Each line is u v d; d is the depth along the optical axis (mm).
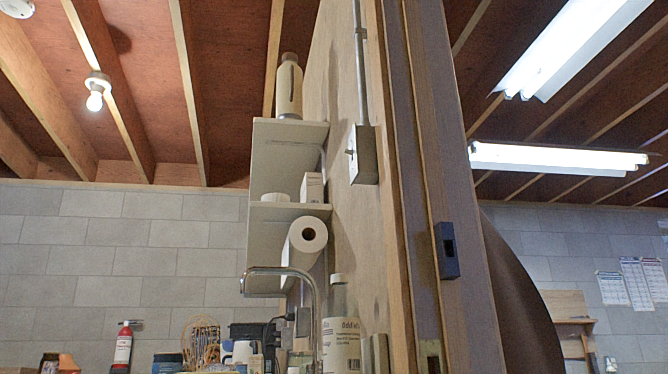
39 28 2203
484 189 3929
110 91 2302
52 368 2430
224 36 2286
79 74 2527
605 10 1769
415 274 687
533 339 795
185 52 2042
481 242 742
